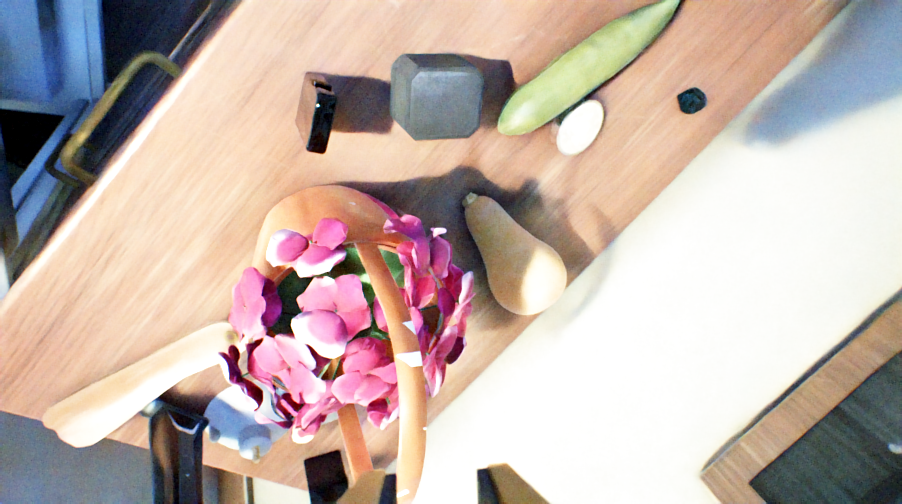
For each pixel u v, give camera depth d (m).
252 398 0.323
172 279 0.399
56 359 0.398
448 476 0.542
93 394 0.418
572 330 0.532
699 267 0.476
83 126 0.431
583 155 0.480
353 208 0.353
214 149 0.365
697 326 0.450
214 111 0.353
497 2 0.384
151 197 0.365
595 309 0.527
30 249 0.577
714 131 0.523
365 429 0.553
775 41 0.494
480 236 0.446
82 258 0.369
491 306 0.531
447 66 0.354
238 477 0.770
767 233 0.450
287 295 0.351
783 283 0.421
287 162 0.387
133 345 0.414
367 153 0.406
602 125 0.471
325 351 0.282
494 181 0.459
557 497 0.455
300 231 0.323
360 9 0.354
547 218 0.501
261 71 0.351
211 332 0.415
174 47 0.670
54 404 0.404
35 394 0.405
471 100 0.369
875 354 0.344
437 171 0.435
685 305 0.466
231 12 0.339
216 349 0.424
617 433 0.449
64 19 0.882
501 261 0.450
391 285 0.279
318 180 0.402
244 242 0.405
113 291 0.388
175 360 0.428
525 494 0.073
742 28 0.474
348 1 0.349
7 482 0.594
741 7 0.462
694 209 0.509
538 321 0.566
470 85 0.364
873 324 0.353
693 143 0.520
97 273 0.377
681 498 0.393
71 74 0.921
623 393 0.463
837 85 0.476
